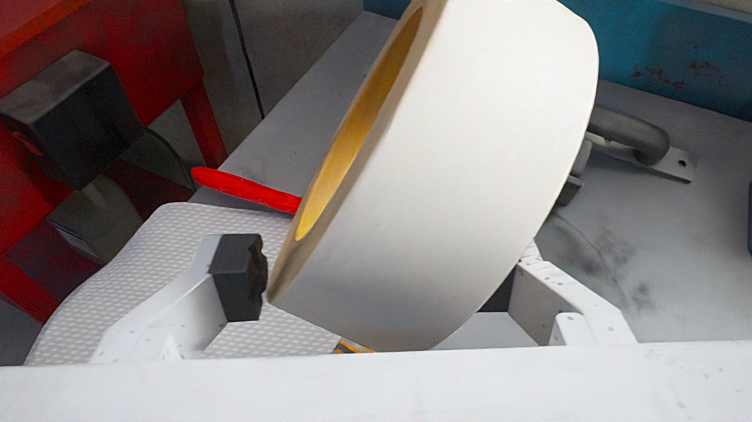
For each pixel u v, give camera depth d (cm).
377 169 9.1
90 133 68.9
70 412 7.8
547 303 11.0
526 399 7.7
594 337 9.6
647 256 48.9
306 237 11.8
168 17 83.1
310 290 10.8
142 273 46.2
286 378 8.2
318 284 10.6
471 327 44.0
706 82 60.0
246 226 50.0
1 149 65.3
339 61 67.0
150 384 8.2
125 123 73.9
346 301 10.8
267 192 49.8
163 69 86.3
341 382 8.1
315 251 9.9
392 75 17.2
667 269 48.0
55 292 114.8
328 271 10.2
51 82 64.7
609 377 8.0
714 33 55.7
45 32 65.0
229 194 50.3
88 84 65.8
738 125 60.8
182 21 86.3
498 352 8.6
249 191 49.8
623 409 7.5
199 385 8.1
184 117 130.0
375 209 9.4
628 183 54.7
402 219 9.5
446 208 9.5
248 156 56.0
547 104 9.8
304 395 7.9
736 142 59.0
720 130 60.2
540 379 8.0
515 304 12.2
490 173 9.5
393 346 12.0
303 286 10.7
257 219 50.6
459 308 10.5
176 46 87.1
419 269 10.0
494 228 9.7
